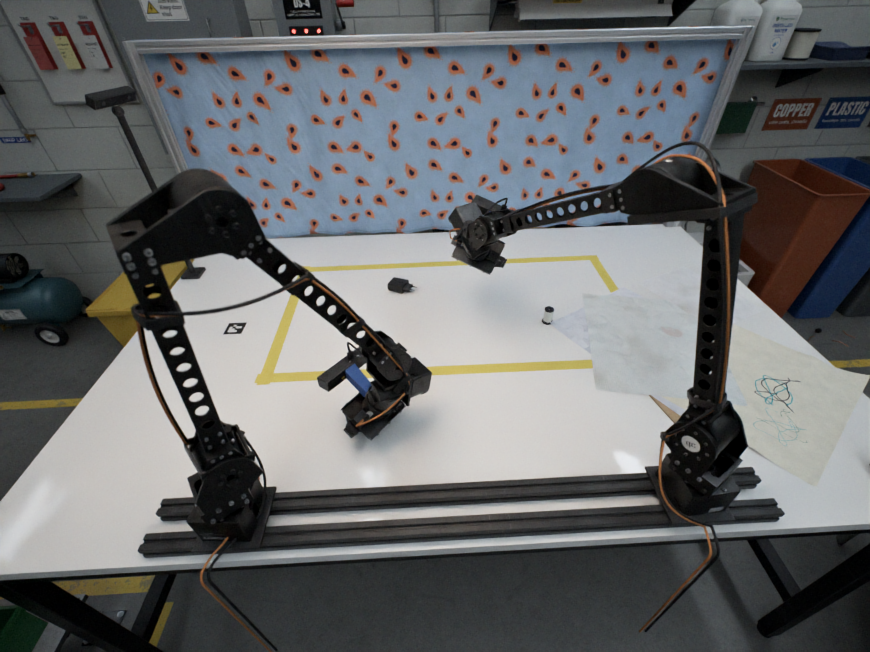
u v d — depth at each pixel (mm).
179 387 529
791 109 2162
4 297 2186
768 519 740
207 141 1404
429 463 851
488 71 1315
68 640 1277
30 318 2242
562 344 1123
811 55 1920
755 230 2299
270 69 1278
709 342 629
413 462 853
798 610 1120
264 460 862
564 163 1511
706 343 602
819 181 2169
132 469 851
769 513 729
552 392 992
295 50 1258
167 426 934
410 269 1433
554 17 1700
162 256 421
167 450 885
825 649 1229
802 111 2171
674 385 997
